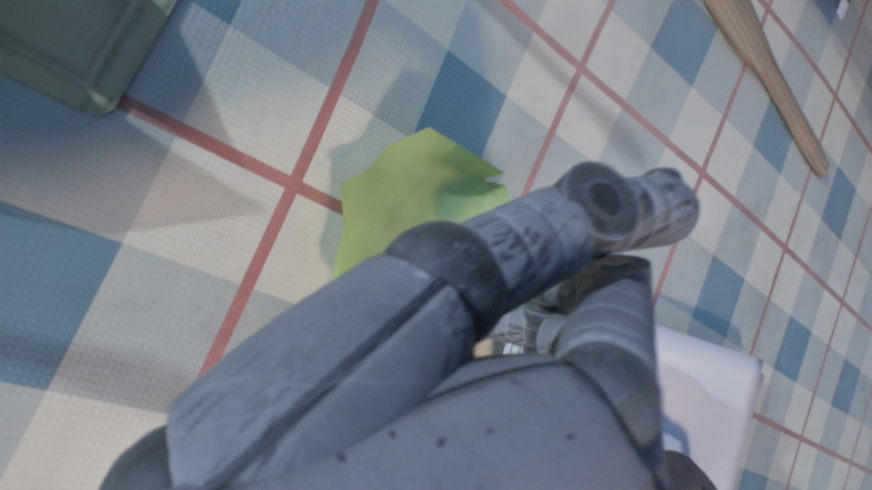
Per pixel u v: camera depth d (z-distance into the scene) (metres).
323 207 0.147
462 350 0.058
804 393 0.326
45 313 0.115
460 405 0.051
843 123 0.315
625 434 0.057
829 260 0.325
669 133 0.227
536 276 0.073
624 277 0.091
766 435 0.305
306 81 0.141
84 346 0.119
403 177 0.153
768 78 0.257
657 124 0.222
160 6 0.121
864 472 0.394
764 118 0.267
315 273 0.148
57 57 0.112
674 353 0.219
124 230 0.122
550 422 0.052
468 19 0.166
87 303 0.119
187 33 0.125
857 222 0.341
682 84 0.228
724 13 0.231
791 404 0.318
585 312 0.077
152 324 0.126
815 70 0.290
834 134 0.310
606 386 0.060
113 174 0.120
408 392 0.051
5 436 0.113
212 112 0.129
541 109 0.187
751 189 0.268
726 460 0.251
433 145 0.147
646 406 0.060
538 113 0.186
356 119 0.150
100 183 0.118
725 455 0.250
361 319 0.054
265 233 0.139
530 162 0.187
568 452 0.051
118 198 0.120
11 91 0.109
